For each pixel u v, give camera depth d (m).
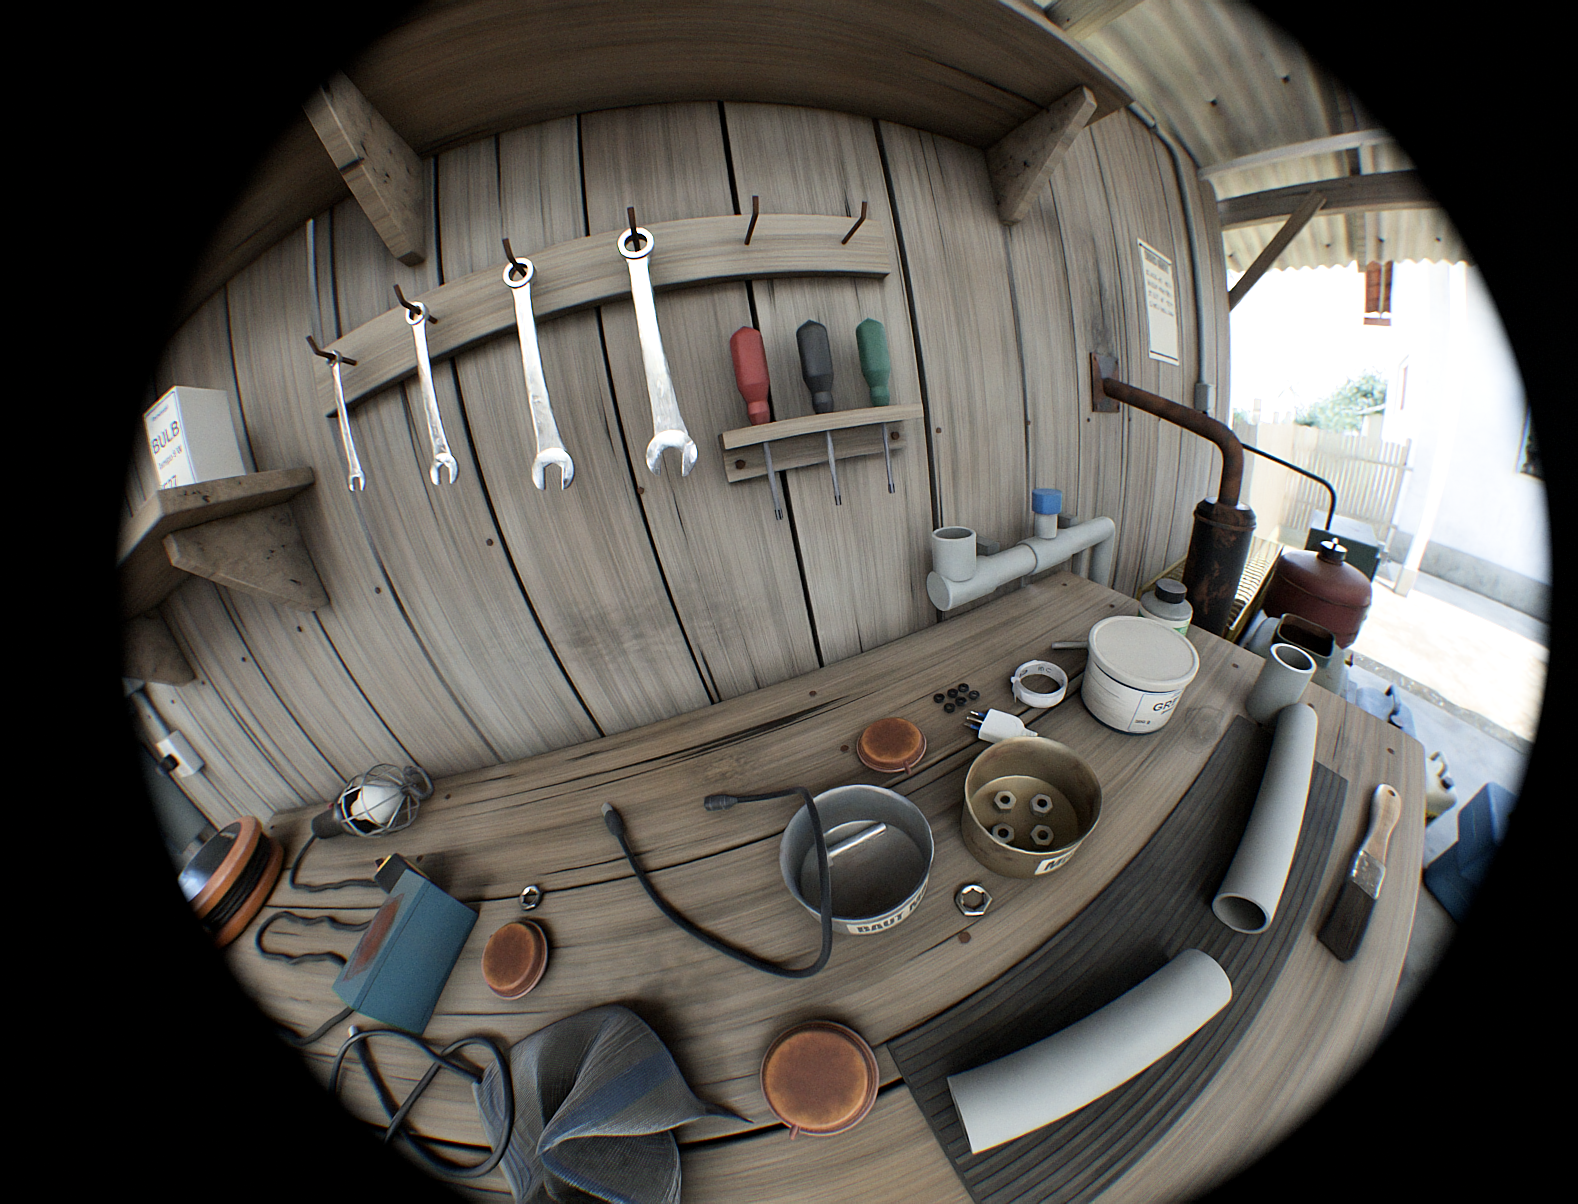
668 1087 0.081
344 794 0.180
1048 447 0.518
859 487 0.426
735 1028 0.130
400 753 0.287
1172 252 0.495
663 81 0.148
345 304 0.127
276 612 0.164
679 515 0.361
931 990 0.144
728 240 0.258
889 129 0.258
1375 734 0.135
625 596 0.366
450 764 0.326
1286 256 0.569
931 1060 0.103
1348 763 0.137
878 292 0.347
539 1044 0.084
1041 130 0.219
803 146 0.246
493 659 0.321
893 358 0.383
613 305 0.260
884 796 0.247
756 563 0.411
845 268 0.307
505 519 0.288
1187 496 0.820
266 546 0.124
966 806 0.228
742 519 0.388
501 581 0.304
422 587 0.263
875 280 0.340
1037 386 0.470
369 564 0.225
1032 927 0.165
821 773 0.330
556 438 0.242
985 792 0.274
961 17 0.098
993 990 0.133
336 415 0.159
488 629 0.310
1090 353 0.487
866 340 0.321
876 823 0.269
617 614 0.369
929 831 0.208
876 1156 0.058
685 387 0.318
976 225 0.345
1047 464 0.529
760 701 0.440
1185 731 0.260
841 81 0.186
